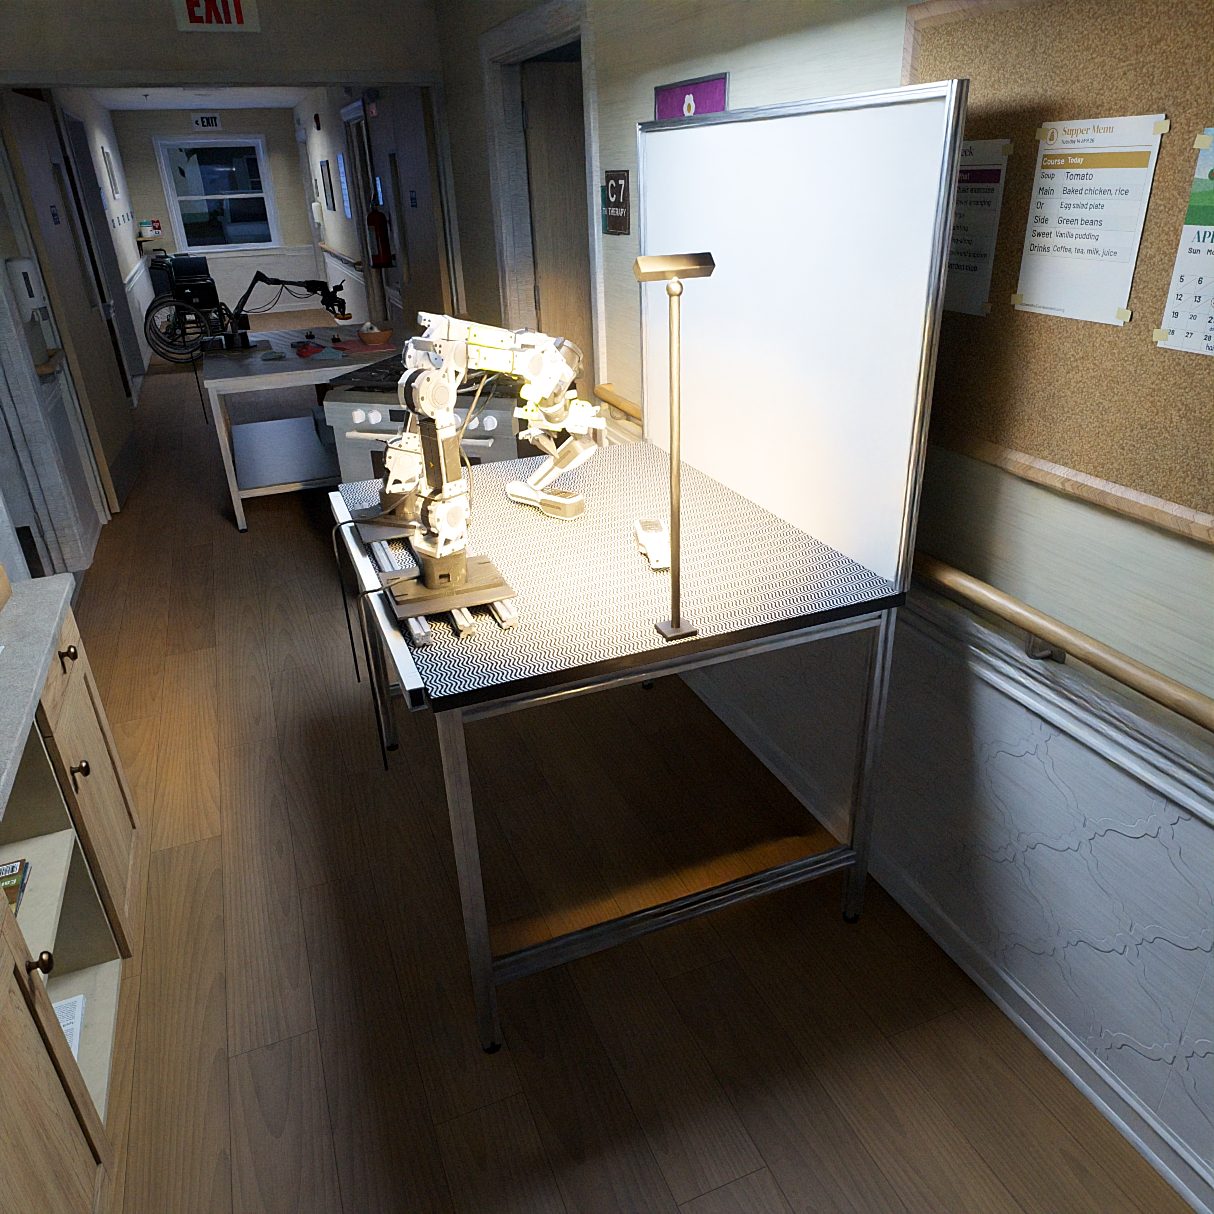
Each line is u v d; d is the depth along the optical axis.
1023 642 1.685
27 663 1.685
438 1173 1.653
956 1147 1.665
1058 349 1.480
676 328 1.424
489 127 4.054
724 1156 1.664
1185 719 1.408
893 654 2.063
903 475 1.732
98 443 4.851
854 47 1.805
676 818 2.530
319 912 2.250
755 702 2.747
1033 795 1.739
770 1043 1.874
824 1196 1.594
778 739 2.656
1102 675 1.538
